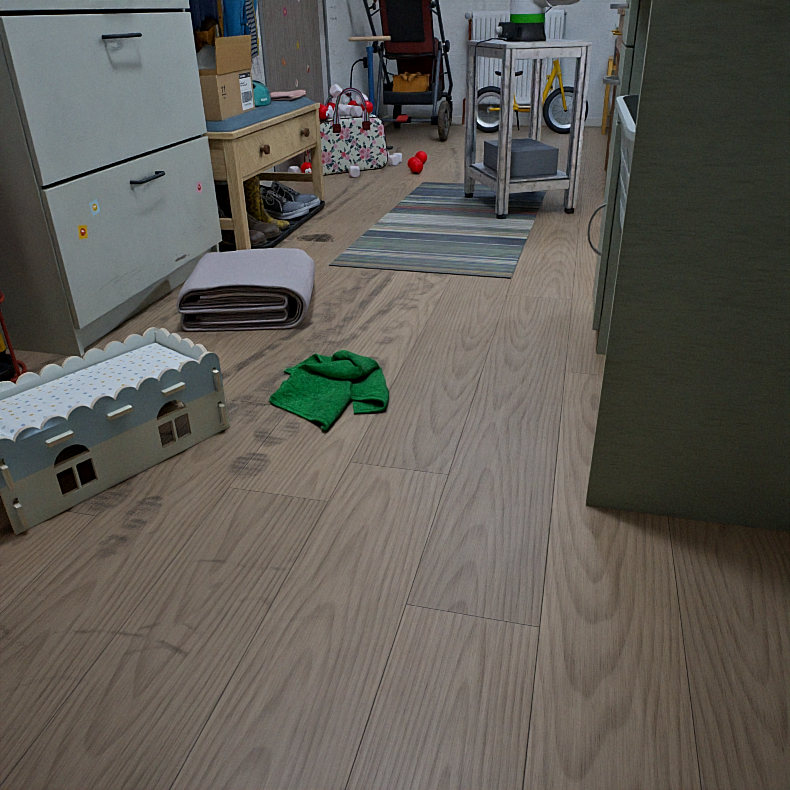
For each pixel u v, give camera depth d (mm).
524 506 1208
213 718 856
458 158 4054
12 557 1123
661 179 928
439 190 3321
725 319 994
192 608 1018
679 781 770
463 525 1168
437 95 4742
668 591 1024
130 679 910
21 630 987
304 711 862
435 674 906
